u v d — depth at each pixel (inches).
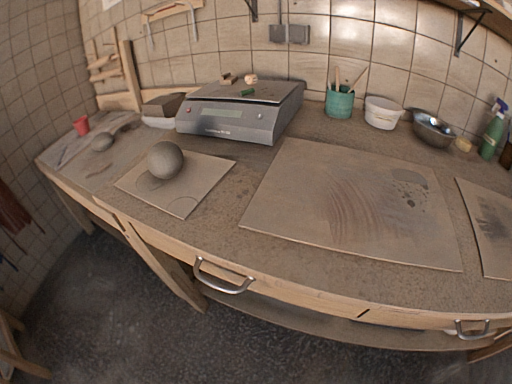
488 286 7.50
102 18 30.45
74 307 35.51
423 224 12.16
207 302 39.06
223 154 19.66
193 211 14.45
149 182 16.78
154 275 45.54
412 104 24.45
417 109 24.51
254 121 19.44
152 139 31.78
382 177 16.11
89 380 22.14
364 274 10.34
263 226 13.07
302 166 17.48
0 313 16.74
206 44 30.37
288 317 31.59
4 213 25.12
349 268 10.74
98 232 54.96
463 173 16.56
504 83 13.24
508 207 11.81
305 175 16.59
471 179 15.76
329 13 21.10
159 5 26.63
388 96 25.53
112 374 25.34
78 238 52.67
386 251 11.04
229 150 20.14
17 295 27.35
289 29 23.01
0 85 17.46
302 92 26.92
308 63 27.35
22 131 28.98
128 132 35.28
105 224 49.02
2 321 15.35
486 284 7.67
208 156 19.19
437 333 23.73
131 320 36.24
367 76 25.08
